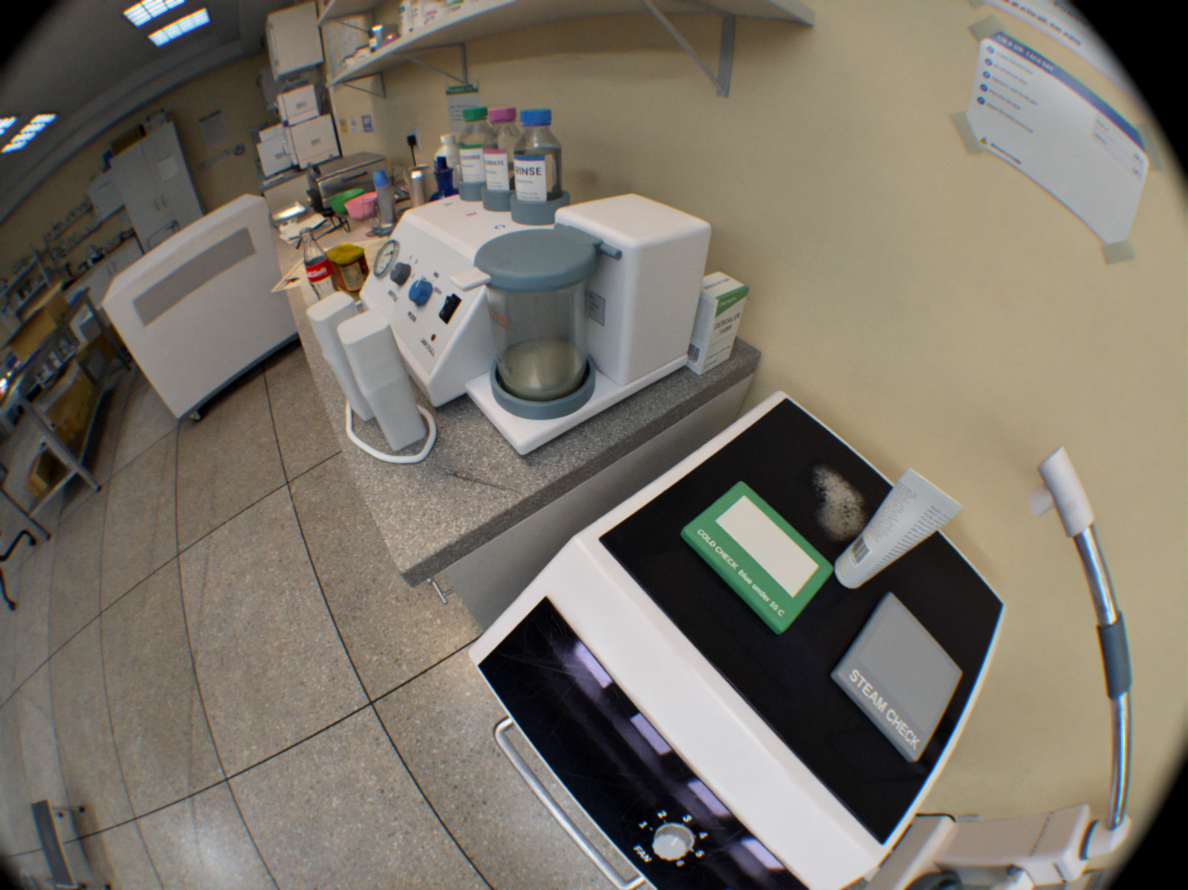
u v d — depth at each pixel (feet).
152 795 2.251
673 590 1.130
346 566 4.344
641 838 0.918
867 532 0.965
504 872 2.496
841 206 1.210
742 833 0.790
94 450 5.737
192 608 3.870
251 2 3.411
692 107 1.439
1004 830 0.541
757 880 0.713
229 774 2.730
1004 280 0.784
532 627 1.251
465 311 1.449
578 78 1.788
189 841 2.055
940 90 0.575
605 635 1.150
